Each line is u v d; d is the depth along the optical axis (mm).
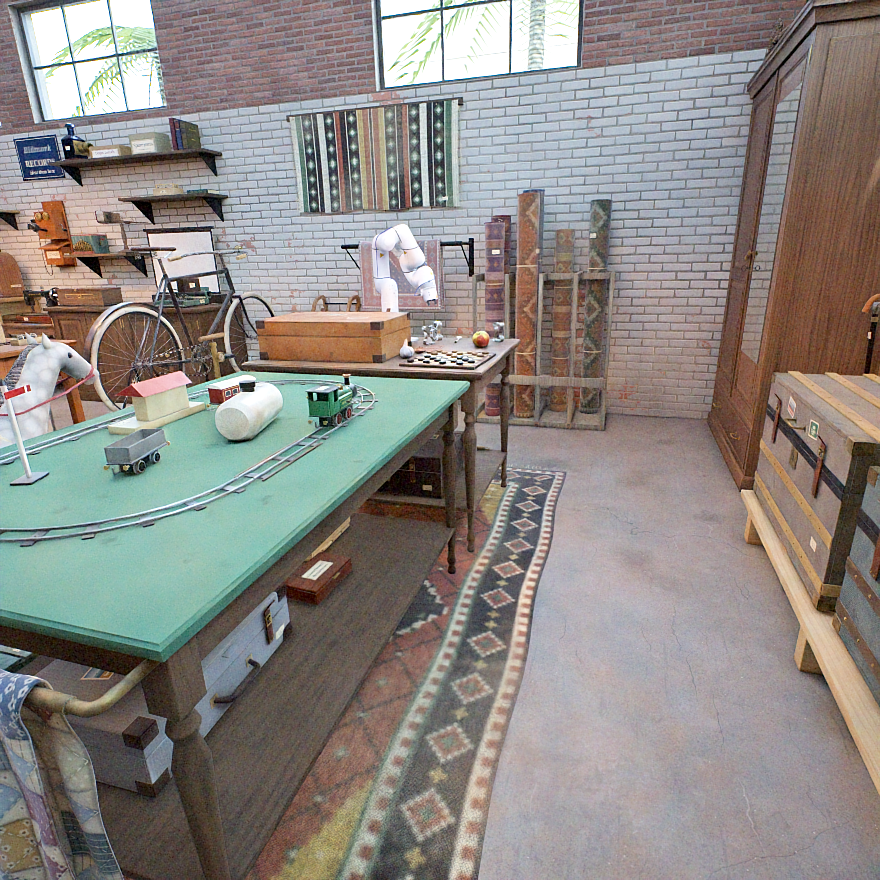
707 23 3240
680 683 1562
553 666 1637
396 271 3913
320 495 1039
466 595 1976
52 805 752
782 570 1732
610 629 1790
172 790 1063
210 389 1557
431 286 2651
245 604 878
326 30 3859
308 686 1312
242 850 953
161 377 1508
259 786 1067
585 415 3952
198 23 4106
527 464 3184
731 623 1804
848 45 2134
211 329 3884
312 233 4360
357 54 3851
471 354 2242
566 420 3848
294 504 1004
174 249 3497
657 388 3965
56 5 4457
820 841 1140
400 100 3863
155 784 1043
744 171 3314
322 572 1689
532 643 1734
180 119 4383
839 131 2223
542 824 1188
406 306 3969
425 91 3797
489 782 1283
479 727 1428
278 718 1223
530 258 3575
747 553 2211
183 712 739
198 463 1215
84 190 4847
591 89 3514
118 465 1215
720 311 3692
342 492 1062
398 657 1681
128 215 4795
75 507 1013
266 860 1125
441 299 3939
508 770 1313
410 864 1111
